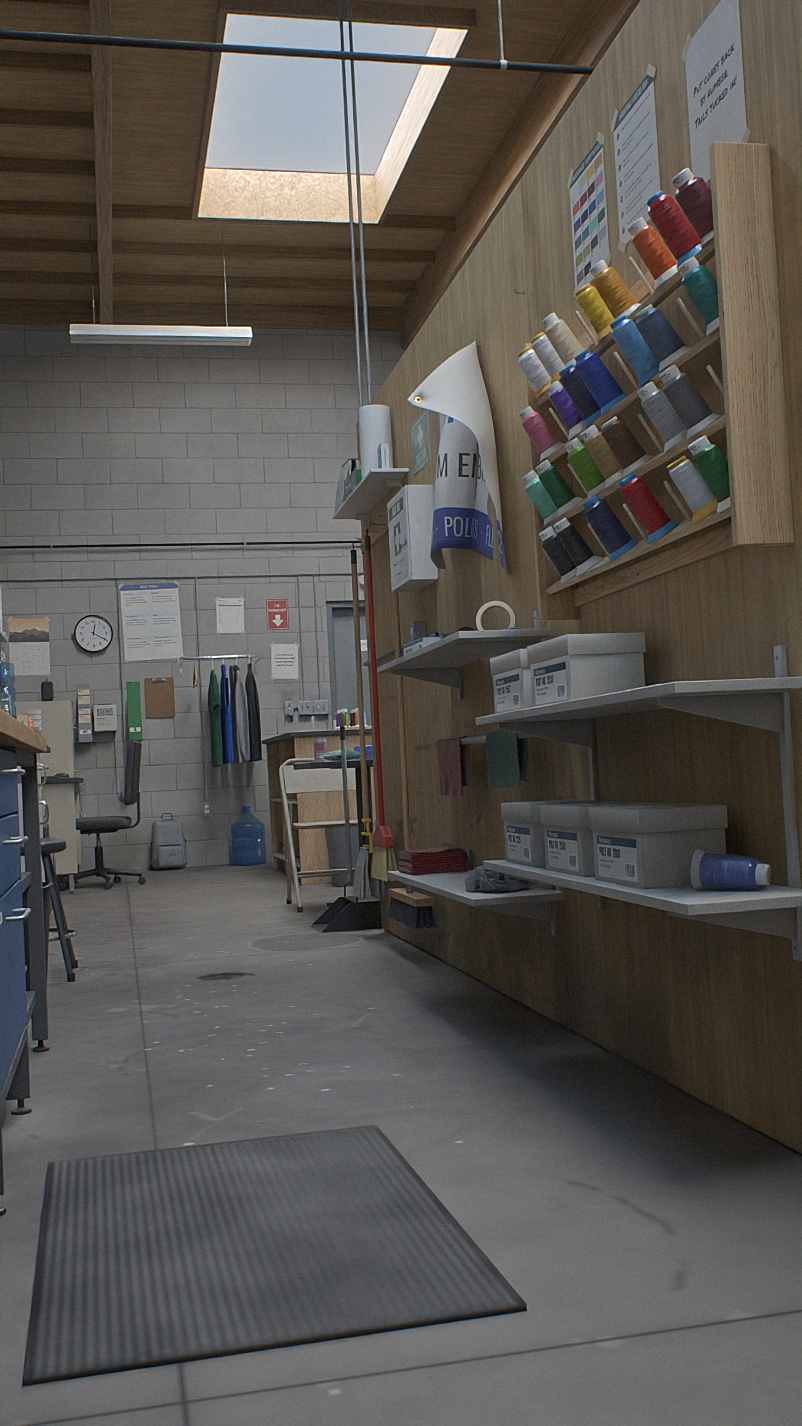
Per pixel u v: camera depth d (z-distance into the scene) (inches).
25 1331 66.89
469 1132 98.90
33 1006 132.66
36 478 410.82
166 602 417.16
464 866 163.68
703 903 80.47
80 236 366.38
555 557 117.52
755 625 91.11
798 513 84.82
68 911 289.36
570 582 117.64
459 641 133.18
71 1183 90.15
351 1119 104.33
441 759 165.86
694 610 100.48
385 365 435.44
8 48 271.51
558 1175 87.55
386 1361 61.37
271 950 207.47
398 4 262.83
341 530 429.87
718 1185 83.85
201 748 417.38
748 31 88.47
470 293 156.51
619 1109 103.16
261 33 288.61
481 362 153.28
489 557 153.27
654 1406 55.82
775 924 86.26
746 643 92.51
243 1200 84.63
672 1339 62.12
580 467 109.97
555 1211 80.59
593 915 124.86
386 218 362.10
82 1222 81.99
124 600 414.52
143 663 414.90
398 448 197.97
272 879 348.70
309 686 425.38
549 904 135.24
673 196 100.95
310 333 430.80
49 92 289.55
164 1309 67.84
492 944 159.39
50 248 366.82
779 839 89.11
